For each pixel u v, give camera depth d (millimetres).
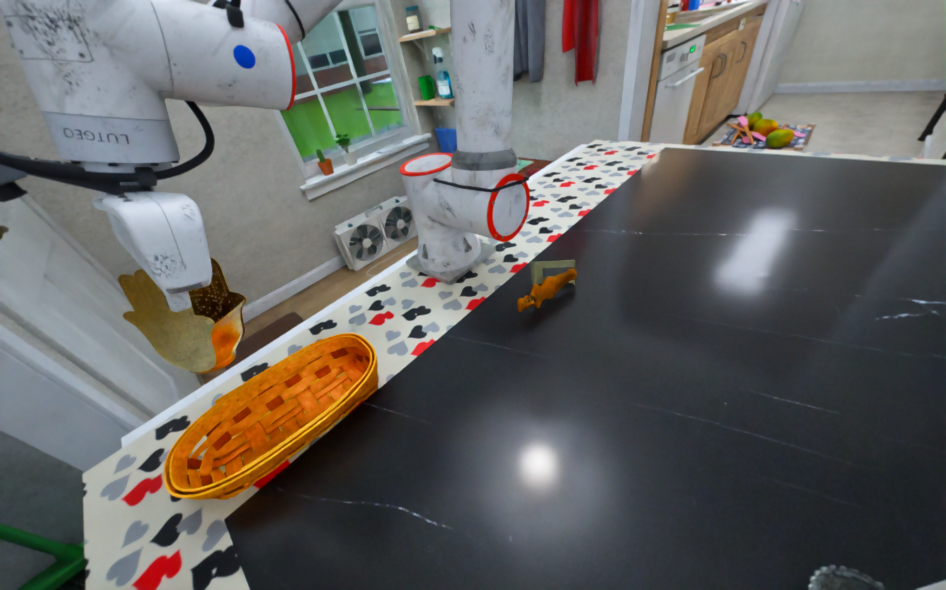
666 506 357
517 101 1921
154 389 1155
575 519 362
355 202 2275
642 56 1418
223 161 1707
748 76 3039
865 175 777
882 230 626
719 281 598
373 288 771
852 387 418
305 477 451
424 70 2281
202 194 1695
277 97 351
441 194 612
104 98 262
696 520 344
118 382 907
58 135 266
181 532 424
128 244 337
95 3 244
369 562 365
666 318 554
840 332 479
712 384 453
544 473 403
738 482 363
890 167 785
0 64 1182
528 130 1976
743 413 417
